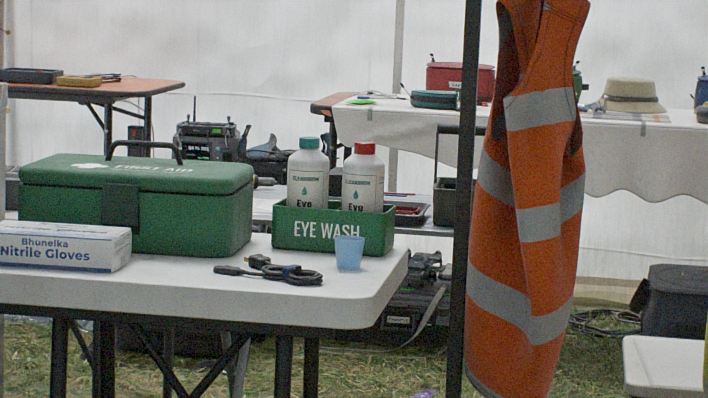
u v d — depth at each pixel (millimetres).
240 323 2204
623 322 5335
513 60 2406
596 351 4856
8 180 2837
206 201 2340
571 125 2349
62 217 2371
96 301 2172
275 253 2417
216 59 5611
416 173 5552
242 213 2431
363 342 4845
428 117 4759
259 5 5559
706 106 4746
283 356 2248
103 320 2236
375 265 2353
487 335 2450
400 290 4835
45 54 5711
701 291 4656
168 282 2166
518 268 2430
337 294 2133
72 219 2370
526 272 2342
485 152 2382
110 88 5124
